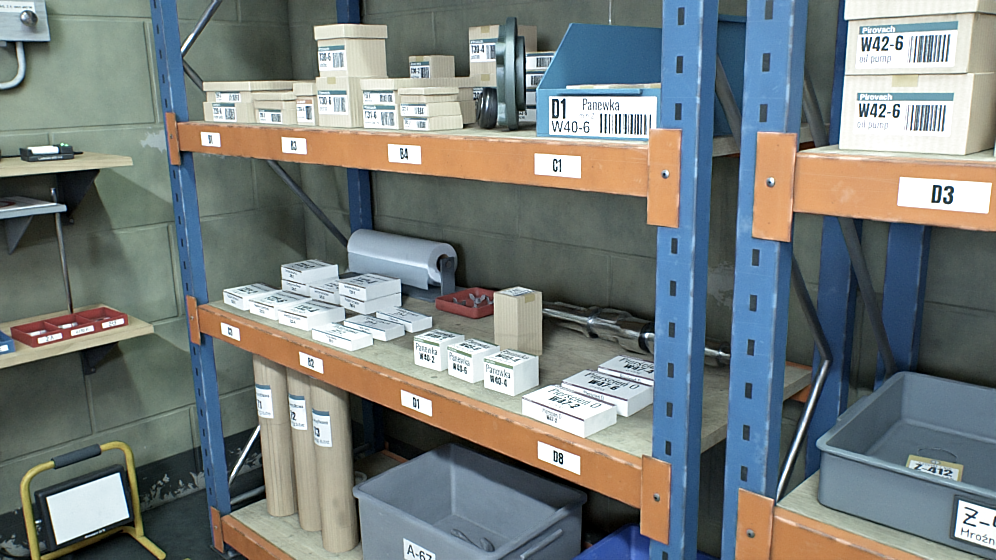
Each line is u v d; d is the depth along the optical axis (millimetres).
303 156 1433
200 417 1924
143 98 2031
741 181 872
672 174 926
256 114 1632
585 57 1176
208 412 1900
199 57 2117
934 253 1243
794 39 812
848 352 1326
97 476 1930
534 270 1817
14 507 1957
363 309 1739
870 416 1043
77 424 2034
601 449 1095
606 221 1656
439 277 1863
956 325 1240
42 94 1868
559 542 1626
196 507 2208
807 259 1382
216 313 1776
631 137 1026
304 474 1860
